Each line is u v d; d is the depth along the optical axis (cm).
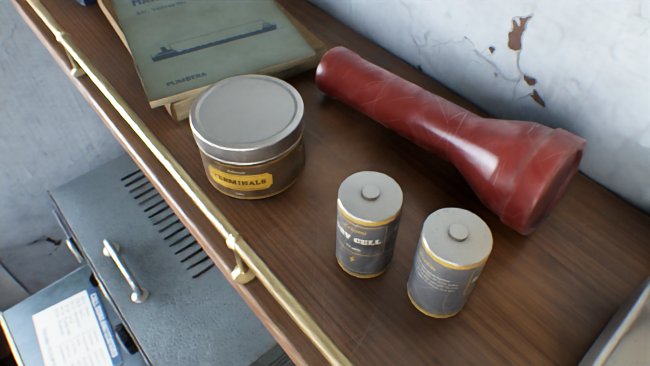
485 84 36.4
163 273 63.7
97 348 82.0
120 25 42.6
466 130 29.7
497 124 28.7
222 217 26.1
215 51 38.8
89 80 40.4
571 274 28.0
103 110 37.9
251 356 56.4
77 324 84.8
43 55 94.2
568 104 31.7
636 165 30.1
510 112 35.9
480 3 33.2
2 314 86.1
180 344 57.4
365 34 44.6
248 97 31.0
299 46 39.1
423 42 39.3
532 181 25.8
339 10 45.9
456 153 30.0
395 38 41.7
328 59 35.9
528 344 25.3
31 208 113.1
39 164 107.7
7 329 84.2
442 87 39.4
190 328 58.7
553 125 33.5
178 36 40.3
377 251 25.8
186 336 58.1
